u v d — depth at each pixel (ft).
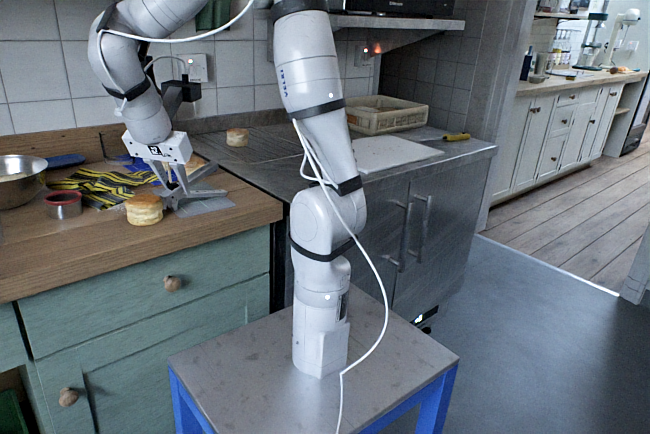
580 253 9.366
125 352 3.147
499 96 8.679
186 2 2.106
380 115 5.324
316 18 2.074
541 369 6.191
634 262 7.663
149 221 2.980
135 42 2.289
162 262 3.084
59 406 2.959
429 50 9.619
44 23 3.784
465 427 5.252
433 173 4.648
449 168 4.820
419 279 5.404
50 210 2.979
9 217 2.993
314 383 2.498
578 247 9.604
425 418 2.945
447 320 7.066
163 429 3.679
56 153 4.135
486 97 8.937
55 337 2.775
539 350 6.545
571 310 7.494
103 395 3.184
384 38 5.996
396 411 2.483
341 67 6.109
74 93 4.116
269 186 3.756
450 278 5.955
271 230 3.797
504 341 6.684
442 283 5.851
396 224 4.658
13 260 2.524
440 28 5.047
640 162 15.825
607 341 6.814
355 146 4.842
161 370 3.447
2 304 2.506
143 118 2.542
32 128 3.997
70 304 2.763
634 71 14.307
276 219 3.483
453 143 5.329
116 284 2.917
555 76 12.282
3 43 3.653
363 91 6.548
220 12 4.511
